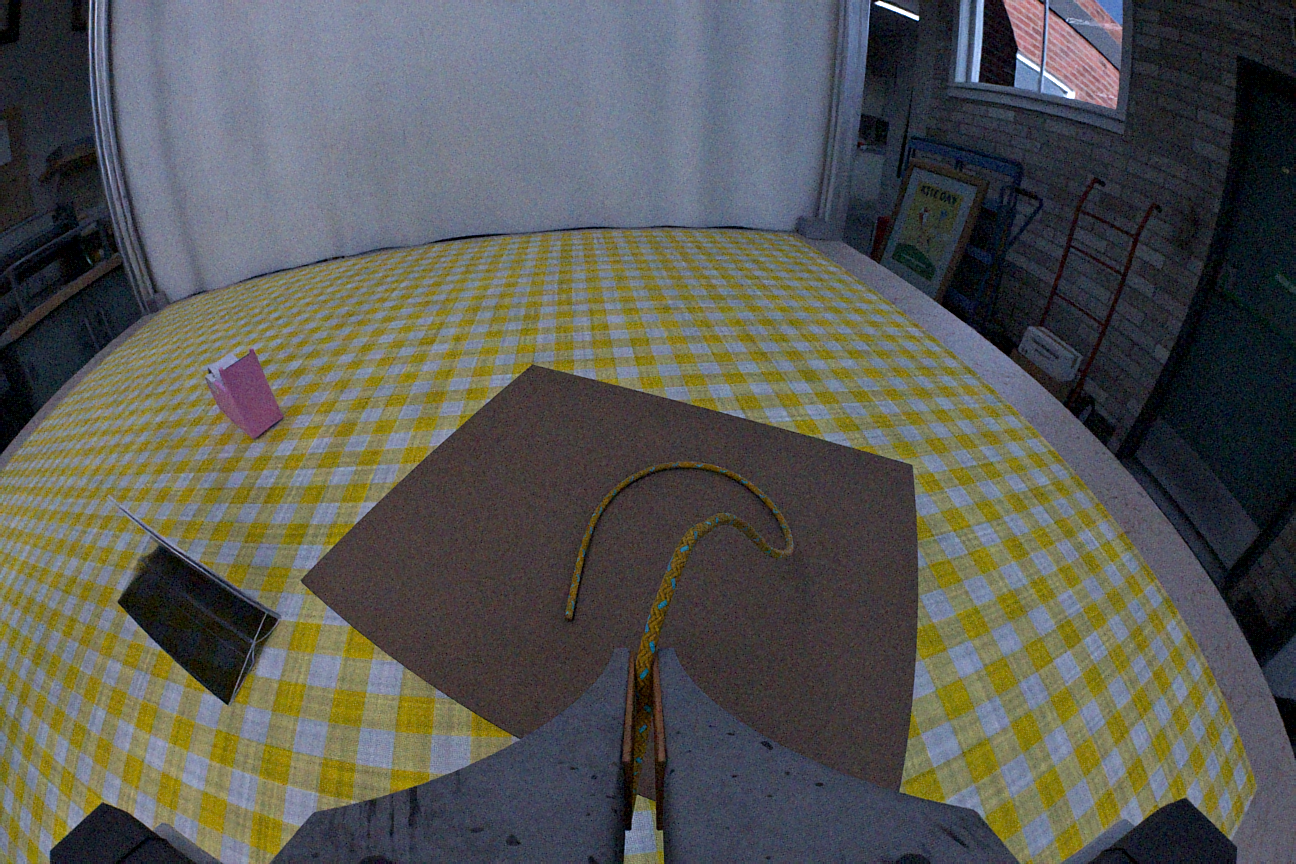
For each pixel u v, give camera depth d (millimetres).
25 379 494
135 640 137
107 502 212
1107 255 1261
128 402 334
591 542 225
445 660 169
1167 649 123
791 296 505
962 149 1736
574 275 545
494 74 566
